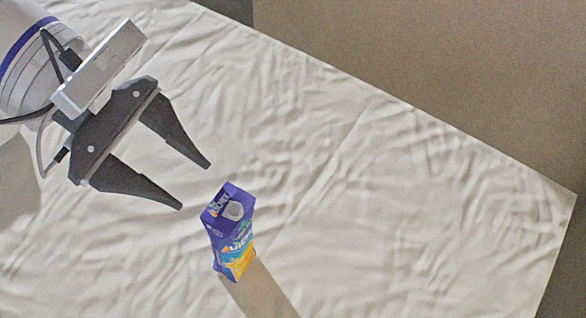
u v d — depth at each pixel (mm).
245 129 724
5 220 649
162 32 824
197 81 769
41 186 676
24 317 581
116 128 455
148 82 485
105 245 633
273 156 701
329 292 604
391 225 649
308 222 651
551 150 1024
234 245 511
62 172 688
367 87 764
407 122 731
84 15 851
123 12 852
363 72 1191
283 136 718
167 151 706
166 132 481
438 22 958
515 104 995
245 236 517
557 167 1048
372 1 1013
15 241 633
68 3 870
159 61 791
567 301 881
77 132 439
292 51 800
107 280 609
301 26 1190
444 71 1045
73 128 444
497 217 653
